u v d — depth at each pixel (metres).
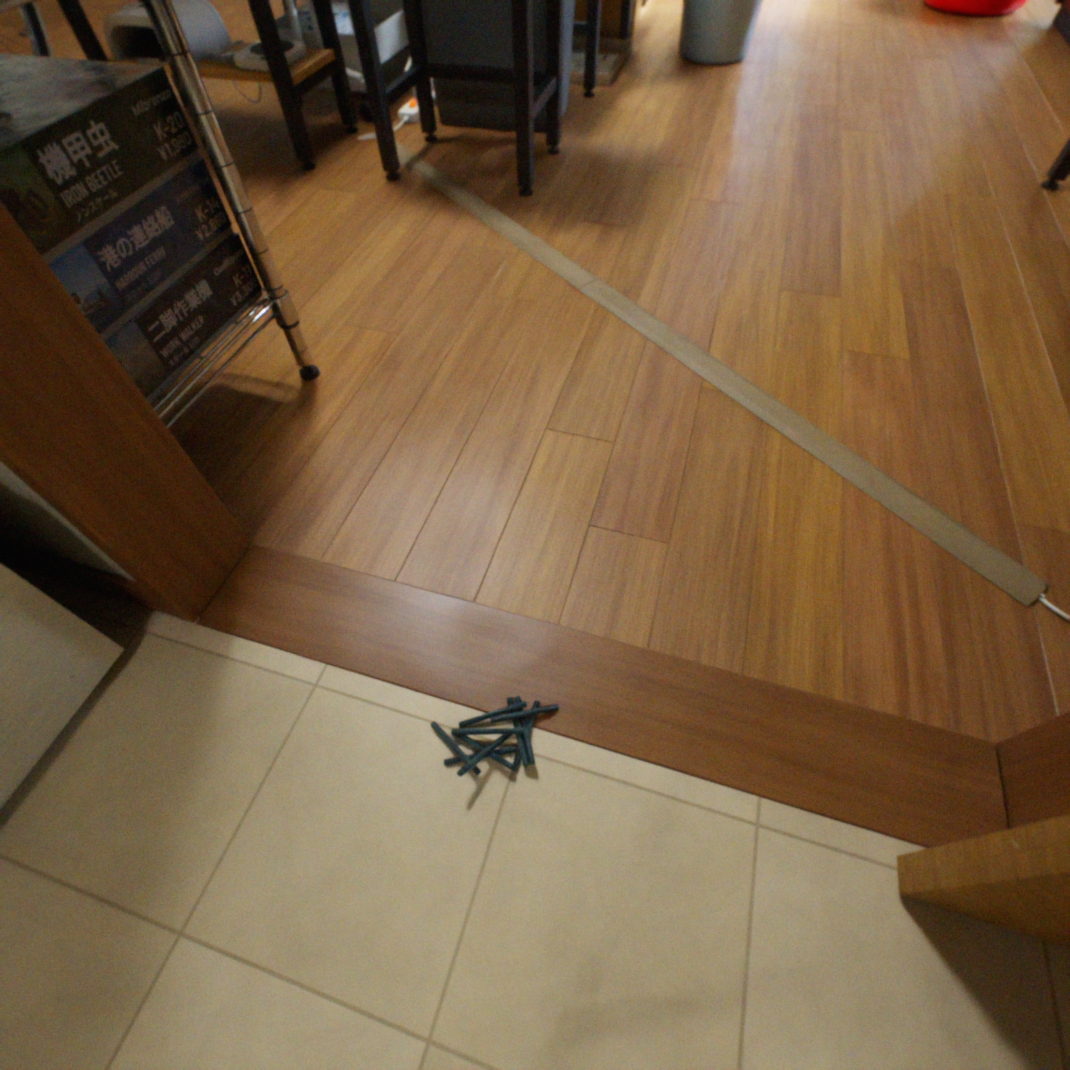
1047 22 1.862
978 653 0.611
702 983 0.455
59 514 0.525
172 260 0.650
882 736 0.561
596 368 0.901
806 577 0.670
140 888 0.503
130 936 0.483
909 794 0.530
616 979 0.458
